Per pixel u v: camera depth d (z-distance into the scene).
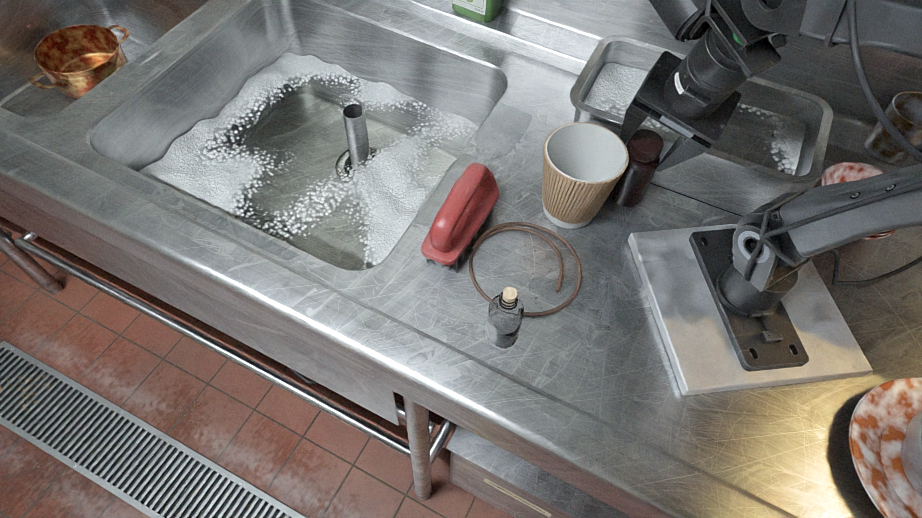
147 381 1.544
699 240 0.750
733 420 0.652
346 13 1.034
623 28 0.948
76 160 0.823
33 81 1.225
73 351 1.584
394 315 0.708
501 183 0.828
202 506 1.384
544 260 0.759
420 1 1.021
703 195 0.808
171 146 1.000
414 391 0.670
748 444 0.638
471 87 1.021
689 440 0.637
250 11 1.051
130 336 1.612
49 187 0.770
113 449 1.456
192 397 1.525
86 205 0.757
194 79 0.995
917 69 0.802
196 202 0.791
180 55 0.954
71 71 1.326
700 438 0.639
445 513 1.392
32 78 1.232
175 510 1.378
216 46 1.011
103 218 0.748
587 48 0.967
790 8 0.488
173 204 0.787
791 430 0.648
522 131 0.886
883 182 0.498
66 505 1.378
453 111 1.083
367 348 0.661
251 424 1.491
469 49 0.987
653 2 0.605
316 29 1.096
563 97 0.930
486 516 1.392
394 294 0.724
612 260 0.763
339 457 1.454
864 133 0.877
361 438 1.481
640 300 0.731
